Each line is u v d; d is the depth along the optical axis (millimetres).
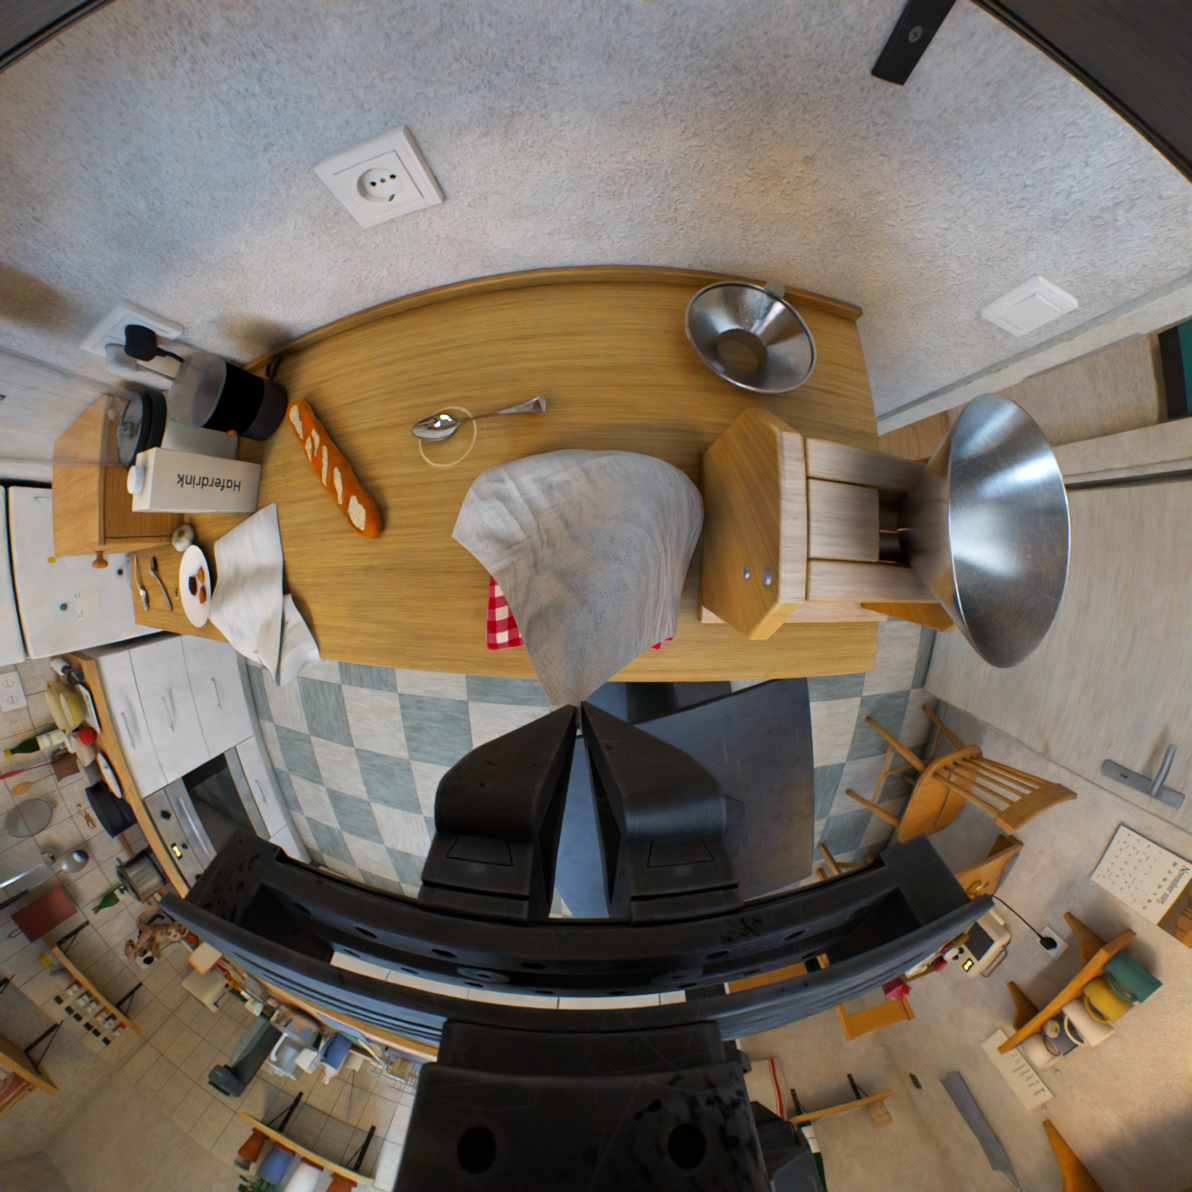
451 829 61
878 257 203
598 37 64
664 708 836
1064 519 87
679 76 83
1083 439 460
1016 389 671
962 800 853
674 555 274
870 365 434
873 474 165
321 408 369
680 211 217
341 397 366
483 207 207
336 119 83
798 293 302
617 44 67
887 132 82
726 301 289
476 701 1357
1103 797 361
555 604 185
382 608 393
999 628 114
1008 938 459
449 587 386
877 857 51
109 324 134
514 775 72
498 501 295
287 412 348
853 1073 608
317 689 1406
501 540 293
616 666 195
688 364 345
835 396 337
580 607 172
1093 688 419
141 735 685
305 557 393
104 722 535
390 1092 599
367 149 109
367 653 401
